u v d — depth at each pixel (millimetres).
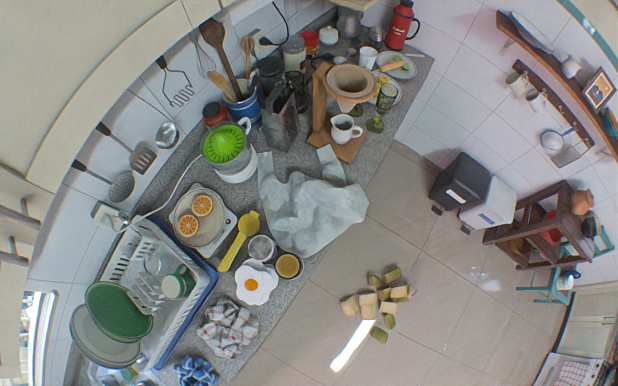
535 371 1068
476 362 1229
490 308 1370
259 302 636
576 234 711
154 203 738
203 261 663
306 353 1343
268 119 641
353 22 897
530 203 1145
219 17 465
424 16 790
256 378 1276
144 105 514
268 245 586
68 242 430
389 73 897
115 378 510
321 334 1386
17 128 89
